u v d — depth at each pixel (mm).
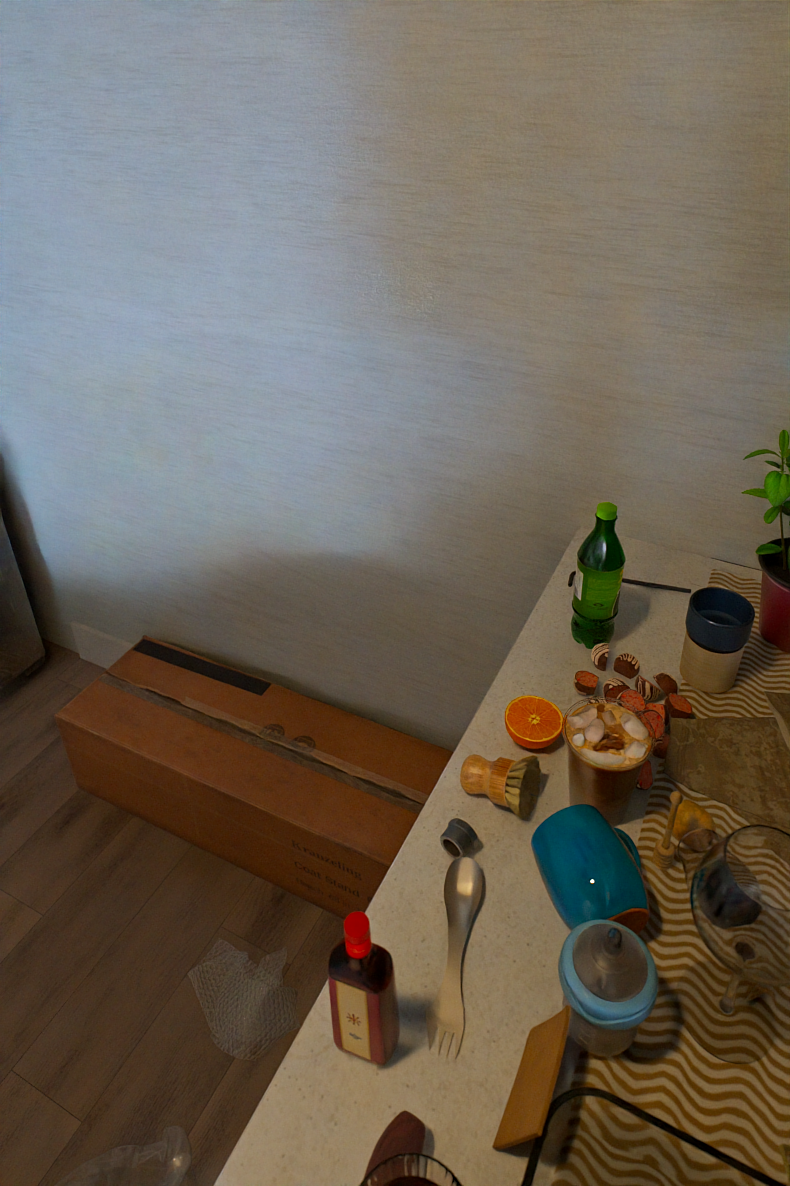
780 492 1022
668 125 1053
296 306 1462
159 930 1684
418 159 1230
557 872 758
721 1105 654
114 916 1711
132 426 1826
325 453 1593
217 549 1887
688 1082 668
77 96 1472
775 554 1133
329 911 1707
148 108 1413
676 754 951
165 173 1461
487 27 1099
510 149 1160
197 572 1964
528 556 1479
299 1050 692
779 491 1023
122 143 1474
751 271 1087
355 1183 613
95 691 1930
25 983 1594
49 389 1903
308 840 1615
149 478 1883
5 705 2239
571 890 741
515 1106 639
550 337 1263
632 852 831
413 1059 685
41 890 1763
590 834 771
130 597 2151
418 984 738
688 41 1000
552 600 1217
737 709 1023
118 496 1970
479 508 1480
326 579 1761
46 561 2264
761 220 1053
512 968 750
